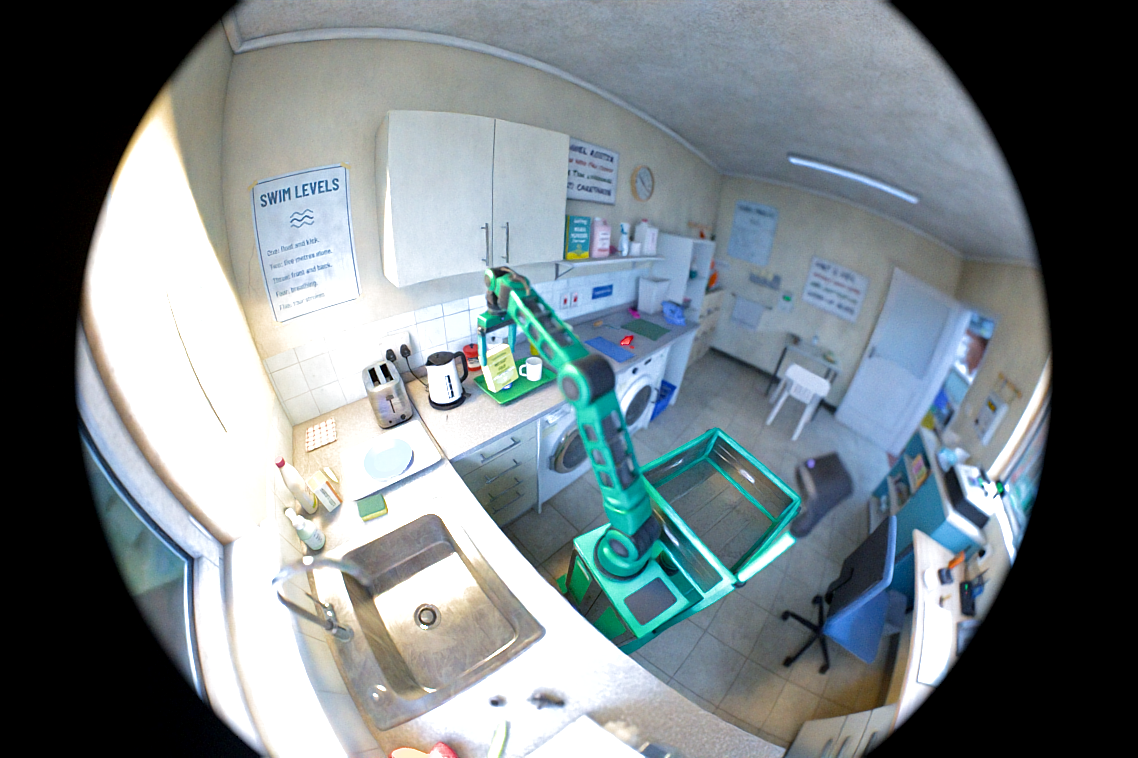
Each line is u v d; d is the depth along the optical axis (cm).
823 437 235.2
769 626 95.4
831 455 33.7
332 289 91.7
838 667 53.7
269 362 80.0
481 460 114.7
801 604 100.7
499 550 69.1
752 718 50.3
